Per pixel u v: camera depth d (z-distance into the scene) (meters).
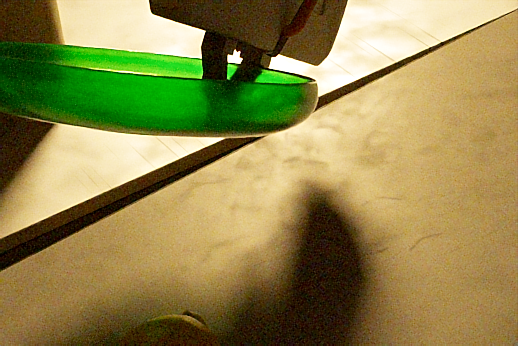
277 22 0.925
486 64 1.077
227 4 0.869
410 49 1.329
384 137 1.004
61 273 0.904
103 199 1.177
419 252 0.888
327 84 1.288
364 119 1.026
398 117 1.024
